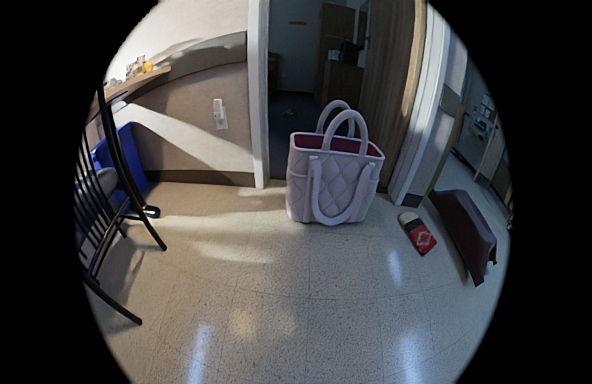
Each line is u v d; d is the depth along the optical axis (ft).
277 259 2.232
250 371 1.240
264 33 1.693
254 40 1.585
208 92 2.091
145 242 2.103
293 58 9.361
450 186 4.211
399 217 2.835
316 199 2.282
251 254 2.254
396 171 3.041
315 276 2.086
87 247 1.486
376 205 3.111
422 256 2.261
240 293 1.855
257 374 1.227
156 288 1.639
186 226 2.472
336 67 5.328
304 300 1.859
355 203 2.322
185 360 1.141
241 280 1.976
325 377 1.230
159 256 1.993
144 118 2.227
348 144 2.350
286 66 9.783
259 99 2.195
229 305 1.730
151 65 1.331
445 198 2.644
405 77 2.159
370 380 1.138
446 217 2.599
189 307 1.604
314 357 1.394
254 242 2.395
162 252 2.053
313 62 9.436
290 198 2.362
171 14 1.021
